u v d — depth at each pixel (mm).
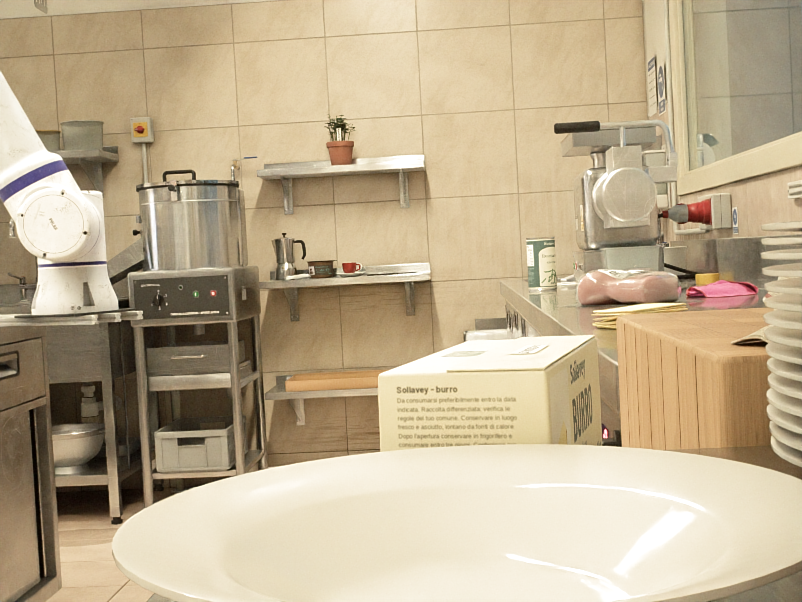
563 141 3519
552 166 4964
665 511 387
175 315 4460
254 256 5054
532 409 468
